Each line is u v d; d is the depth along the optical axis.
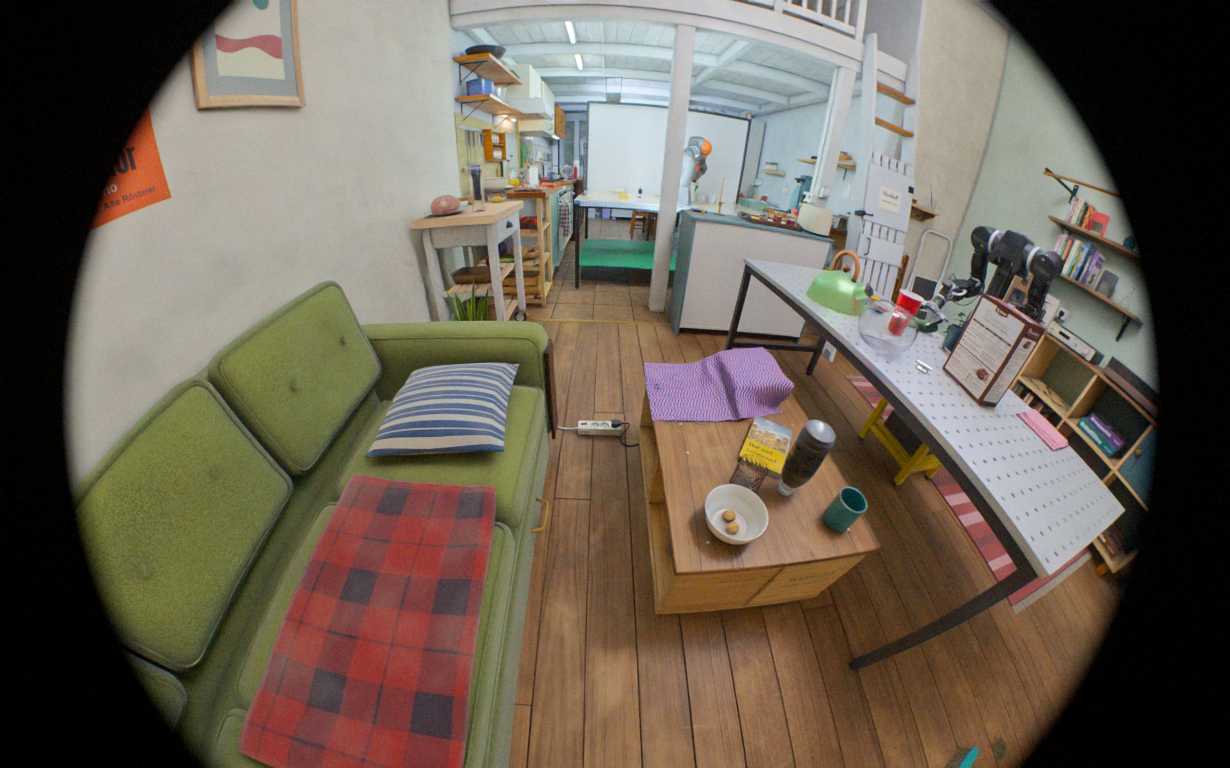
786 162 3.321
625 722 0.684
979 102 1.319
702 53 2.082
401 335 1.055
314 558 0.525
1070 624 0.601
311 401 0.731
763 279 1.456
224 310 0.589
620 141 3.209
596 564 1.061
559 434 1.545
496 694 0.543
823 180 1.987
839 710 0.657
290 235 0.783
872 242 1.841
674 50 1.541
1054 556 0.307
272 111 0.560
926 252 2.221
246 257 0.633
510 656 0.645
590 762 0.599
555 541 1.120
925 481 1.349
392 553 0.579
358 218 1.108
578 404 1.724
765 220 1.918
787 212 2.890
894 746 0.535
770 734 0.637
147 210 0.309
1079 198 0.895
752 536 0.683
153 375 0.397
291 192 0.741
